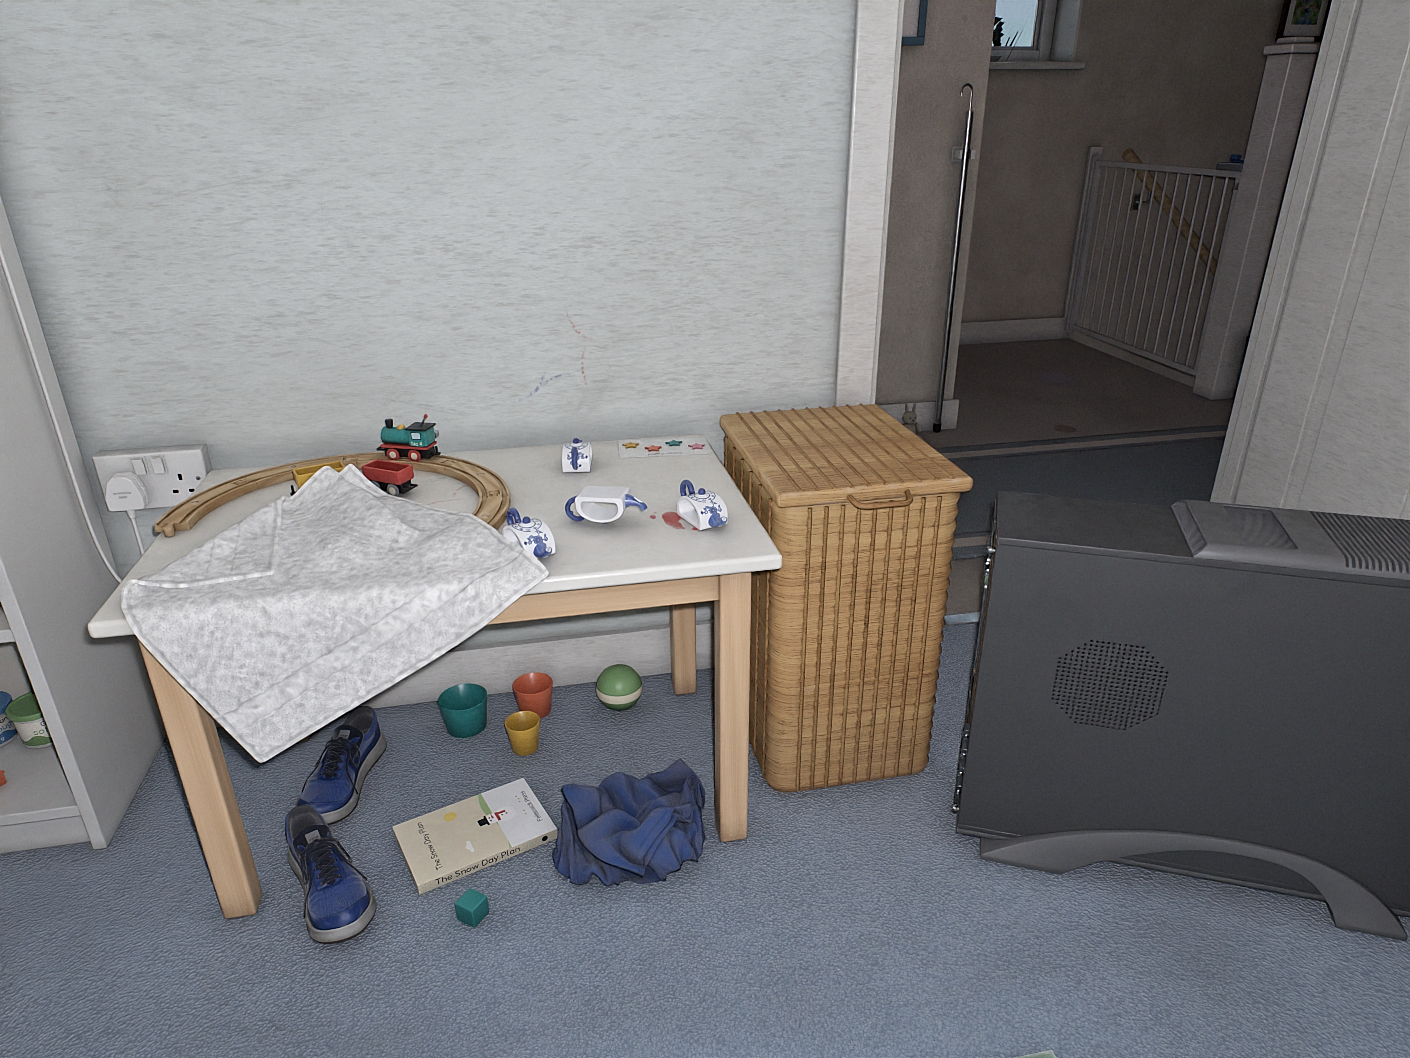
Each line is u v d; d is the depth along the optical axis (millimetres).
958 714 1556
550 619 1602
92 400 1310
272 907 1190
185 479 1352
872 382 1539
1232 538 1038
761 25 1283
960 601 1913
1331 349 1555
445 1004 1058
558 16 1229
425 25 1204
